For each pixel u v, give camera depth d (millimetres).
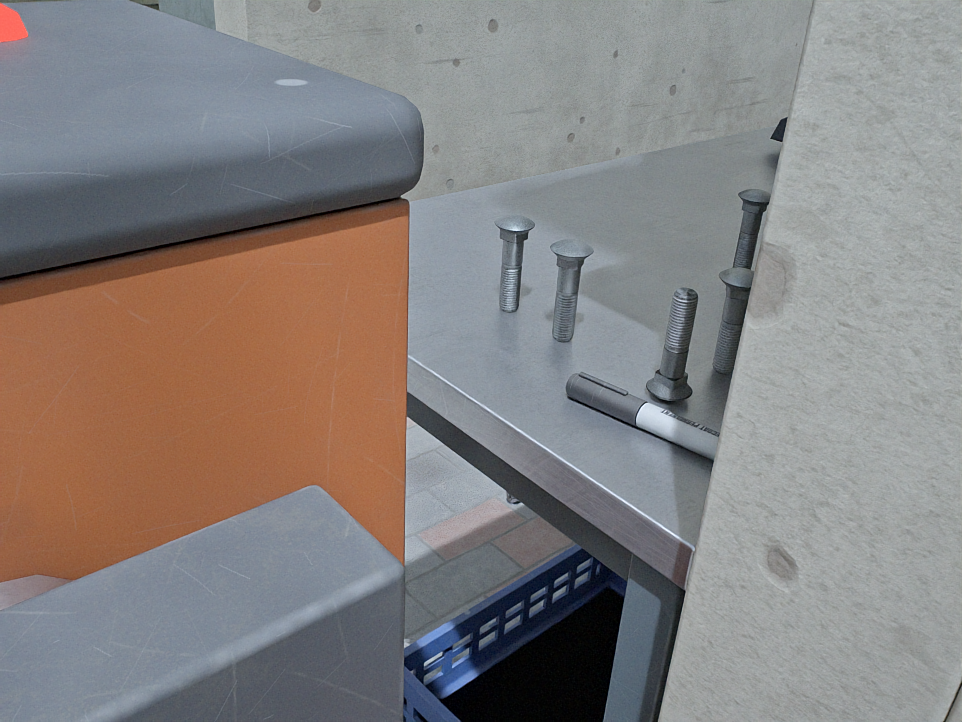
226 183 251
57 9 398
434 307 694
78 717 198
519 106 2433
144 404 269
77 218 228
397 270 312
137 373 263
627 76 2662
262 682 227
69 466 261
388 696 265
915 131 287
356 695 255
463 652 1172
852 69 297
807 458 353
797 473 359
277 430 306
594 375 613
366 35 2044
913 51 281
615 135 2733
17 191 217
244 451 301
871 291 313
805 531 363
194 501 295
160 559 243
